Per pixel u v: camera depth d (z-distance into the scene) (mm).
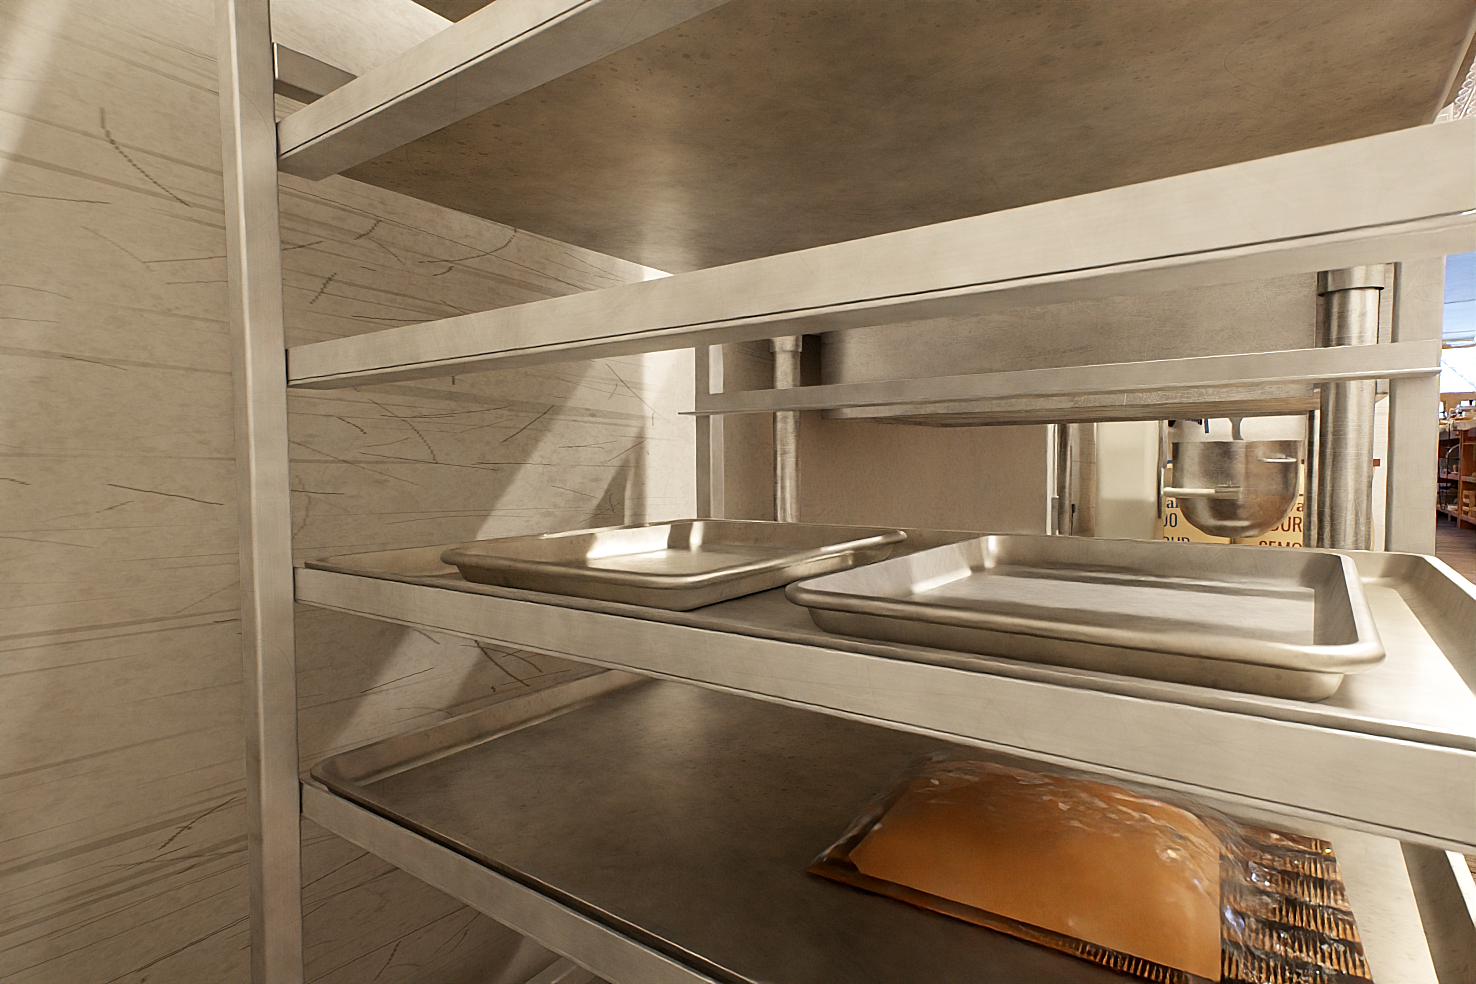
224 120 508
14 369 502
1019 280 243
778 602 487
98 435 537
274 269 518
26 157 506
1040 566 610
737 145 506
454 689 766
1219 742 216
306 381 513
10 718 505
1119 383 649
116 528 546
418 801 548
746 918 405
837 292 280
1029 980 357
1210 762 217
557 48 381
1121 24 371
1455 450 7326
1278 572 524
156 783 569
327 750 667
